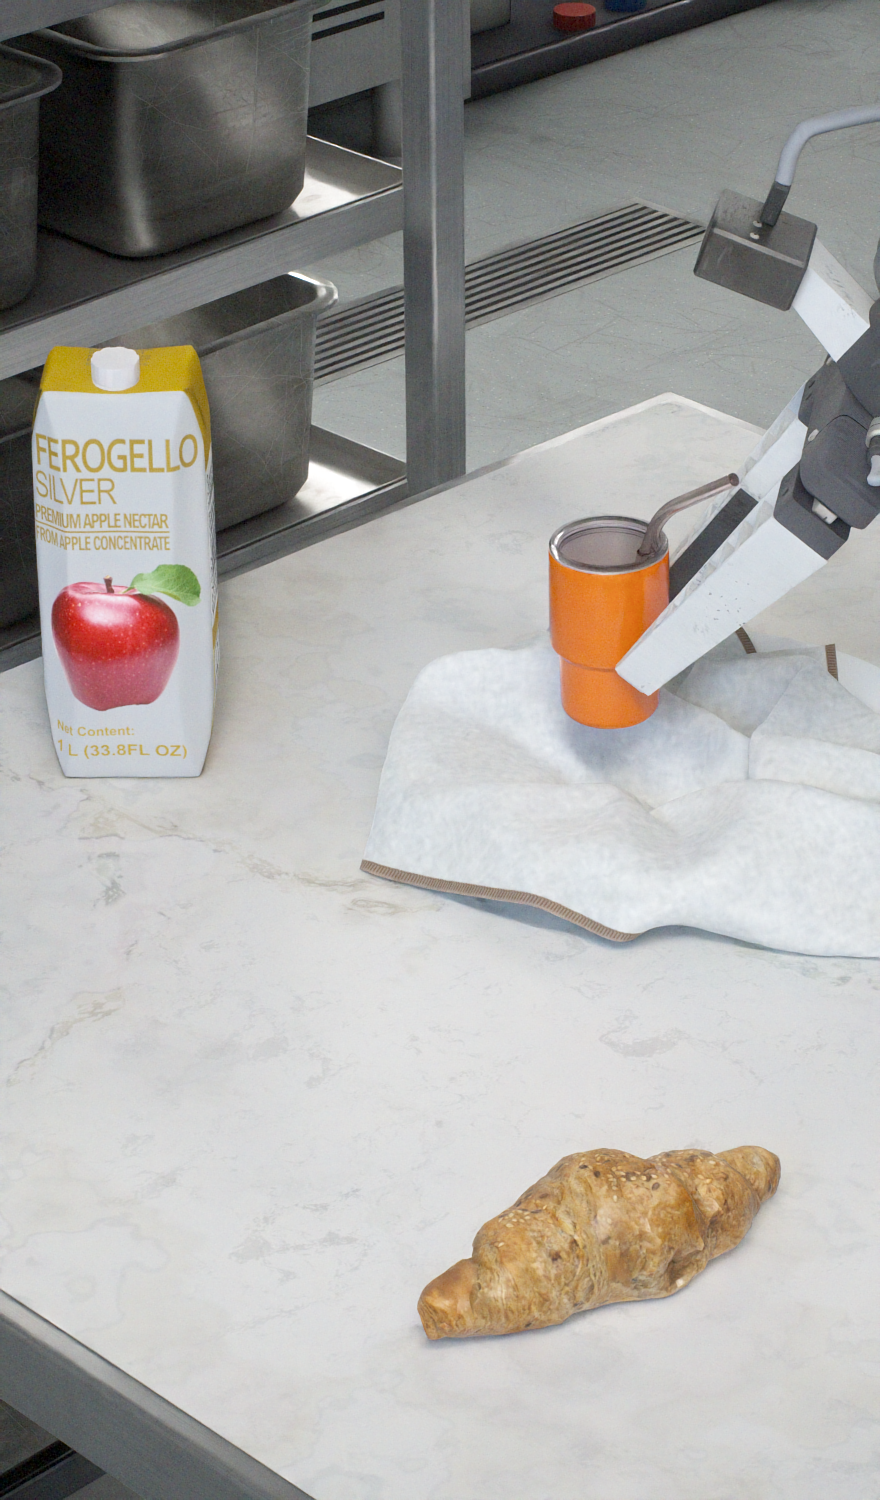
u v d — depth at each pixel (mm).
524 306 4832
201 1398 1561
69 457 1890
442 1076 1750
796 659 1957
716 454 2286
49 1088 1743
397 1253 1640
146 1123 1720
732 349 4724
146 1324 1601
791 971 1821
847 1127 1715
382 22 5094
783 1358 1580
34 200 2175
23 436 2207
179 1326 1600
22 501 2224
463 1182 1682
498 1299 1572
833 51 5589
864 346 1755
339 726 2017
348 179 2353
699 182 5174
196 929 1854
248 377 2320
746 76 5506
